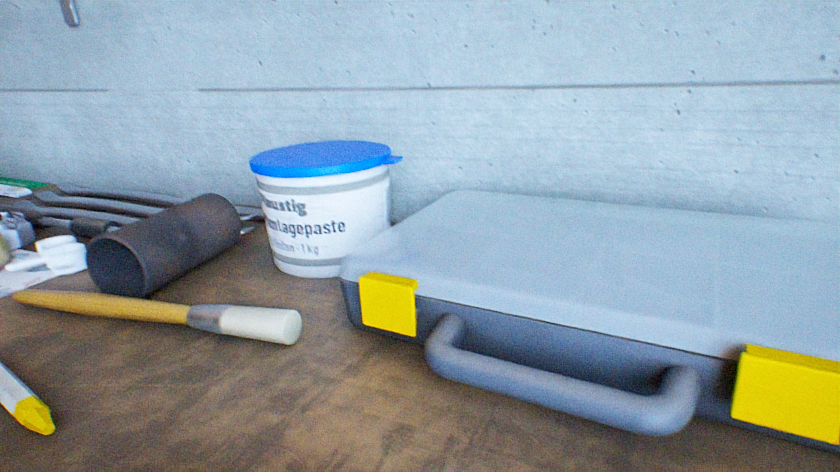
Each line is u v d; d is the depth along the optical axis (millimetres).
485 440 265
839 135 402
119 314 396
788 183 426
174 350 360
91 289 463
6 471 262
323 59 577
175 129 712
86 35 727
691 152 449
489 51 495
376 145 497
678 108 442
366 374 323
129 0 672
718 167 444
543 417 279
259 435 276
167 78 688
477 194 549
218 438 276
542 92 486
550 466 247
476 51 500
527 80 489
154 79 699
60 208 686
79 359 356
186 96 683
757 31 403
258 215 626
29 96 828
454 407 290
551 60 474
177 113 701
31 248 573
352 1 539
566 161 497
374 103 566
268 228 473
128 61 709
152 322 400
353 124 587
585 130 480
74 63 757
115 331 390
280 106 623
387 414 287
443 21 505
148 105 720
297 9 570
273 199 445
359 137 589
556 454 254
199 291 448
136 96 724
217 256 524
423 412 287
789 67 402
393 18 526
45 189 835
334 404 297
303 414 290
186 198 708
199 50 649
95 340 379
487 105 513
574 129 484
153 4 657
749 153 431
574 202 507
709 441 258
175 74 680
